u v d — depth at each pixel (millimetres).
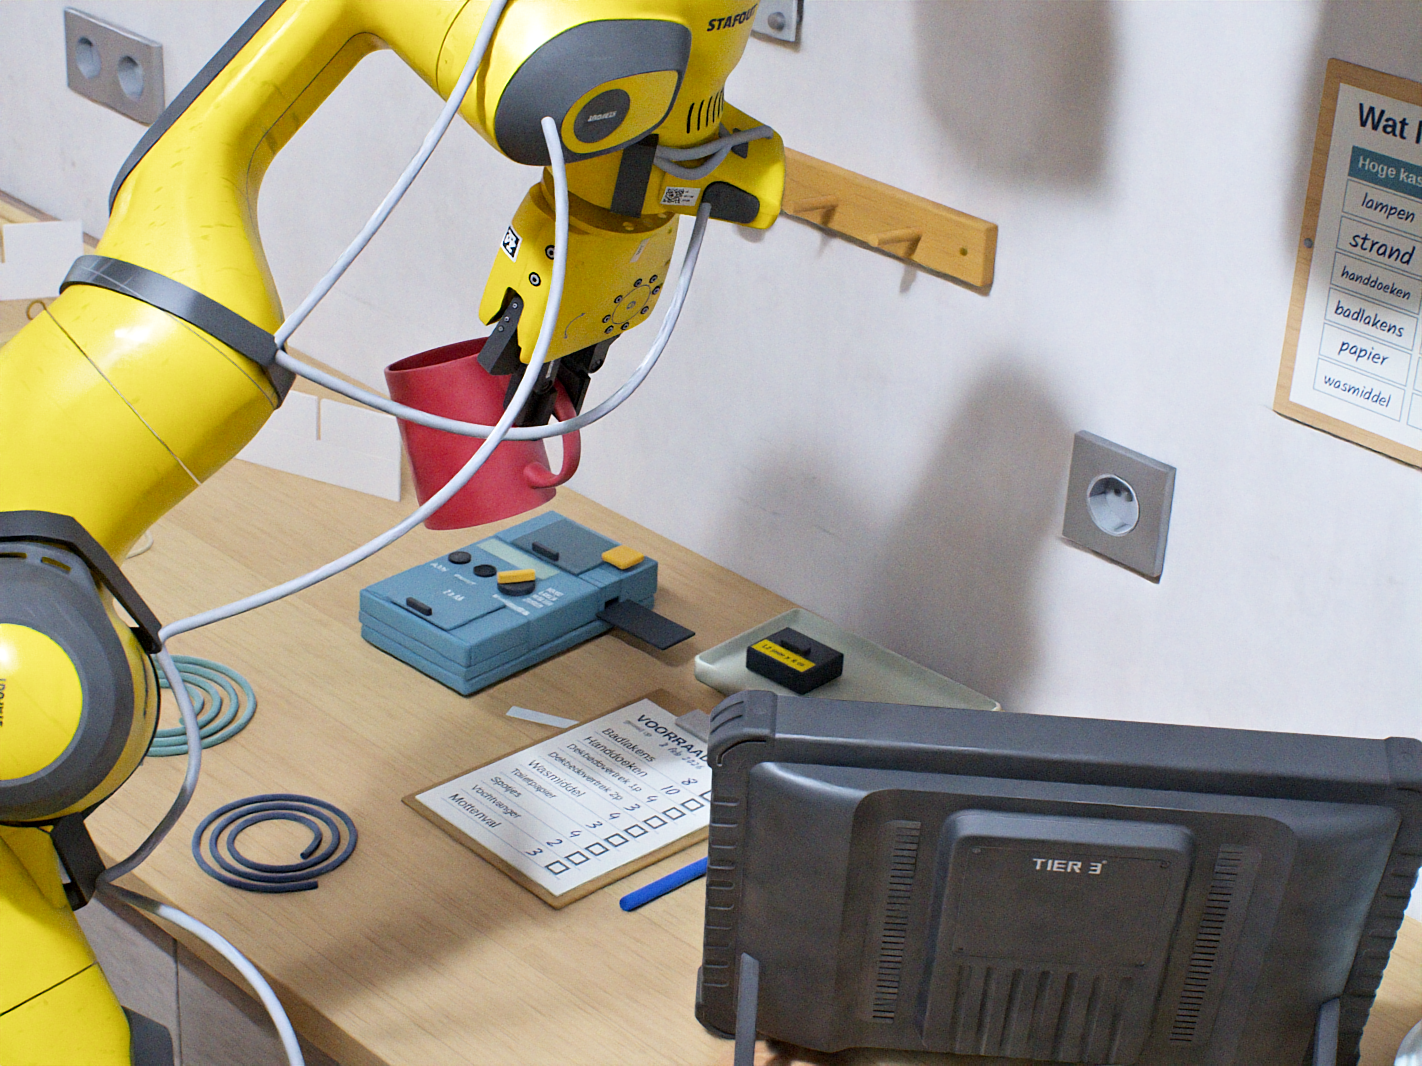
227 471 2289
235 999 1754
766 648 2020
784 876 1494
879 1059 1628
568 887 1761
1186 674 1874
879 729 1441
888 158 1935
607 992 1672
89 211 2722
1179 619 1864
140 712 1248
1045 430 1902
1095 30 1773
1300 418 1738
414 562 2161
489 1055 1612
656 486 2219
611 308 1503
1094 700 1942
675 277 2130
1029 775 1443
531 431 1341
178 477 1272
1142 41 1749
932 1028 1570
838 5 1927
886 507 2036
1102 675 1929
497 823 1823
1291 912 1475
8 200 2786
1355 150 1652
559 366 1565
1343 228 1674
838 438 2052
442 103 2275
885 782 1442
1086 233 1827
